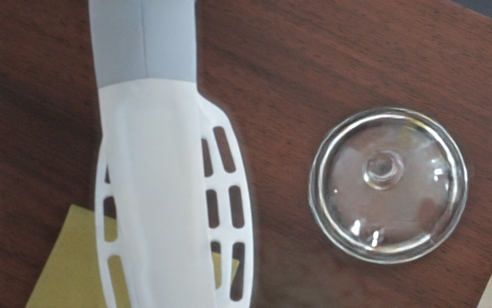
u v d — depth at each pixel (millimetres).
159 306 461
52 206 650
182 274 436
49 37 673
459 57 676
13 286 640
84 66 670
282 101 668
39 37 673
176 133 354
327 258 647
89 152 658
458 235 652
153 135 352
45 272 638
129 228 388
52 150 658
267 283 643
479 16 683
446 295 644
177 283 443
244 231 547
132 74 342
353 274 645
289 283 644
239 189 655
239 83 669
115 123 345
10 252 644
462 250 650
